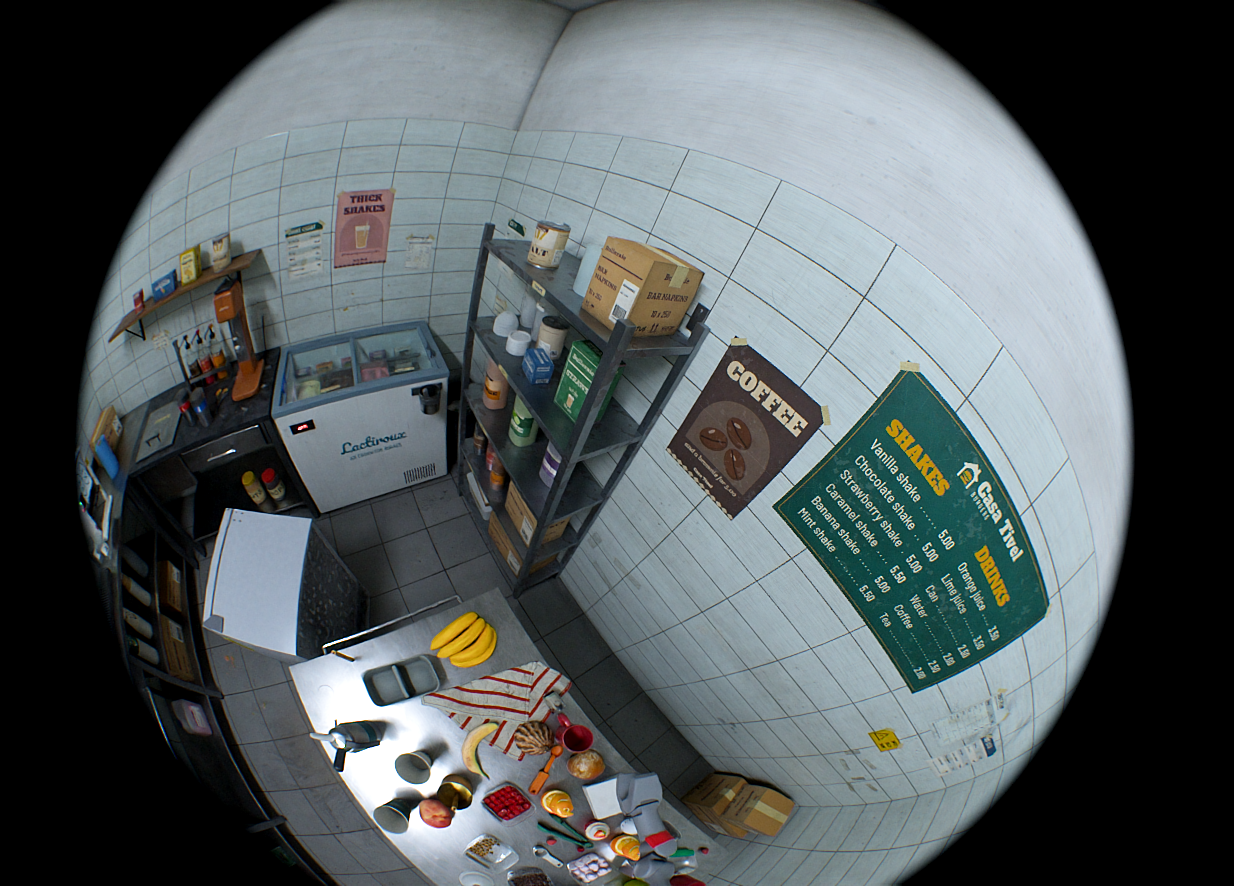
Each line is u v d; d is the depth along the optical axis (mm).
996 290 234
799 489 715
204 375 732
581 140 874
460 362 2164
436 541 1772
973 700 268
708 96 499
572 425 963
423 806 352
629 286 623
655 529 1153
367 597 1349
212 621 375
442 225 1355
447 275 1614
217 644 632
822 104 318
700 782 1166
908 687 474
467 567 1742
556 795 492
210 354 787
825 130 359
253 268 755
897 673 513
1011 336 236
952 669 367
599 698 1461
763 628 875
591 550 1529
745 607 917
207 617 371
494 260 1562
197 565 785
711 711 1155
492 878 247
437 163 1052
